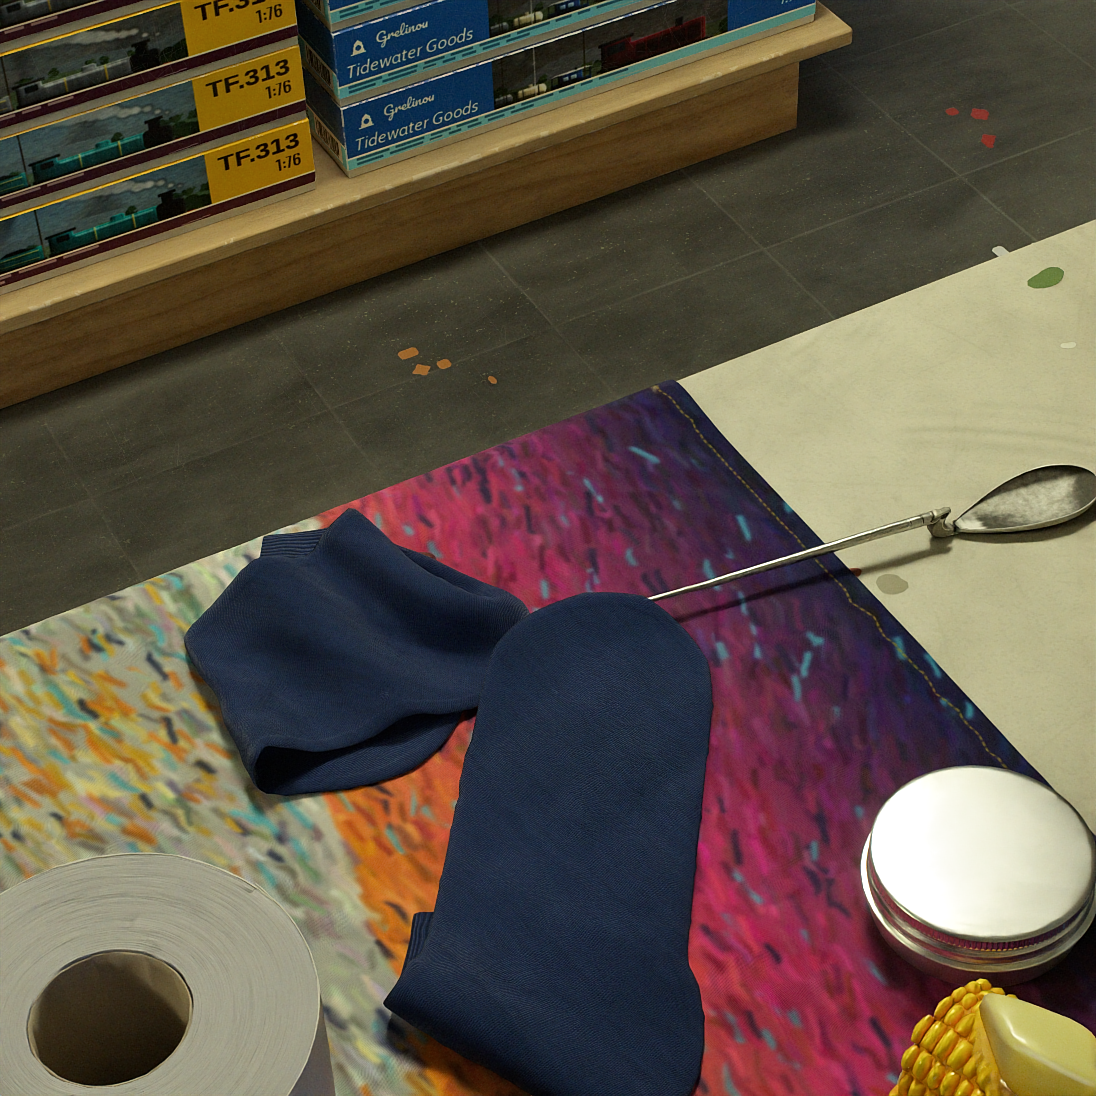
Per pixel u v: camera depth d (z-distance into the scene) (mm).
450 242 2321
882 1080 711
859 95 2492
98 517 2077
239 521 2067
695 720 811
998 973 726
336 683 815
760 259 2302
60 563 2038
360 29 2122
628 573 865
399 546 864
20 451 2141
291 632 824
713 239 2327
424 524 884
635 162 2375
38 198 2068
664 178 2400
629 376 2186
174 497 2091
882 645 835
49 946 631
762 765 799
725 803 787
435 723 814
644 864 767
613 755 800
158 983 635
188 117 2091
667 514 886
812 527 880
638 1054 713
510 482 898
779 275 2284
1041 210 2342
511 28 2202
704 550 872
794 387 936
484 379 2190
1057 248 993
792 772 797
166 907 639
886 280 2273
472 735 809
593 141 2332
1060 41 2551
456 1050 716
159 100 2066
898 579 860
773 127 2437
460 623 831
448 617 830
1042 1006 727
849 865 768
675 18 2288
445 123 2229
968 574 860
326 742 803
